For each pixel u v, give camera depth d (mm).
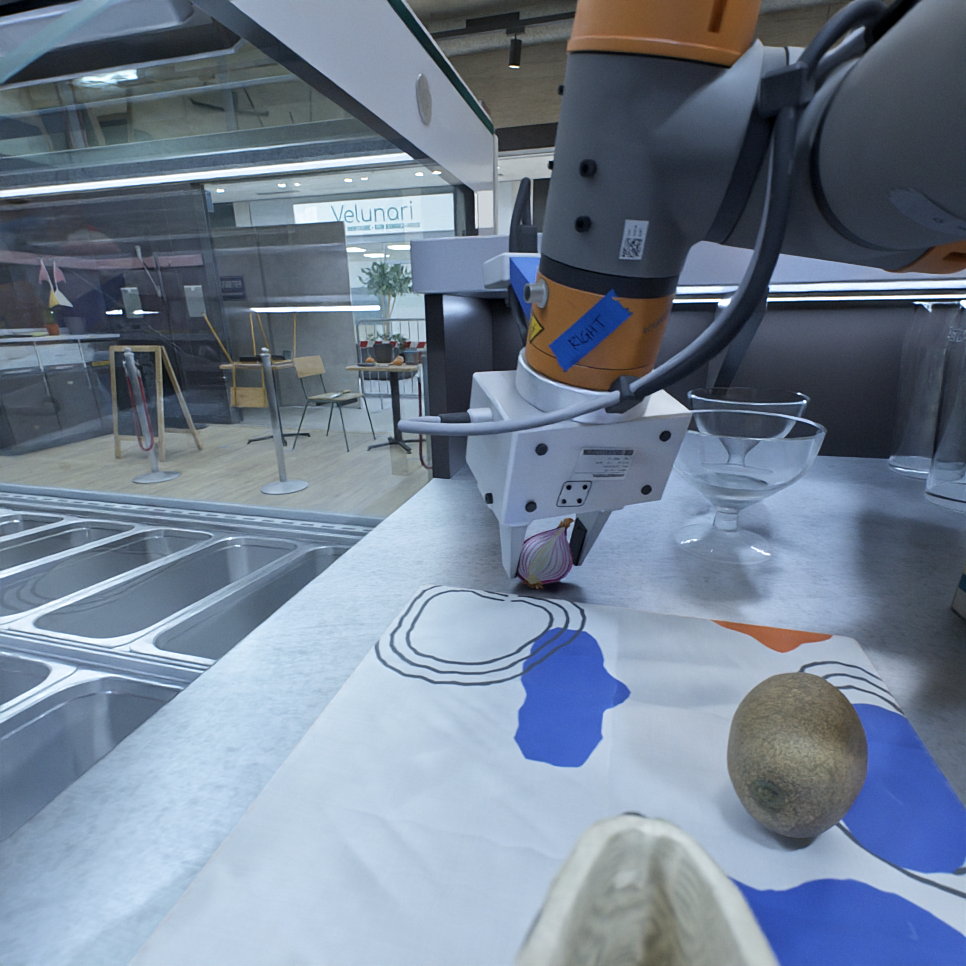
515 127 4251
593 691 240
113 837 176
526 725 220
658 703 232
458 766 201
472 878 161
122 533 903
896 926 147
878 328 574
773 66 169
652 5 159
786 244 197
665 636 280
